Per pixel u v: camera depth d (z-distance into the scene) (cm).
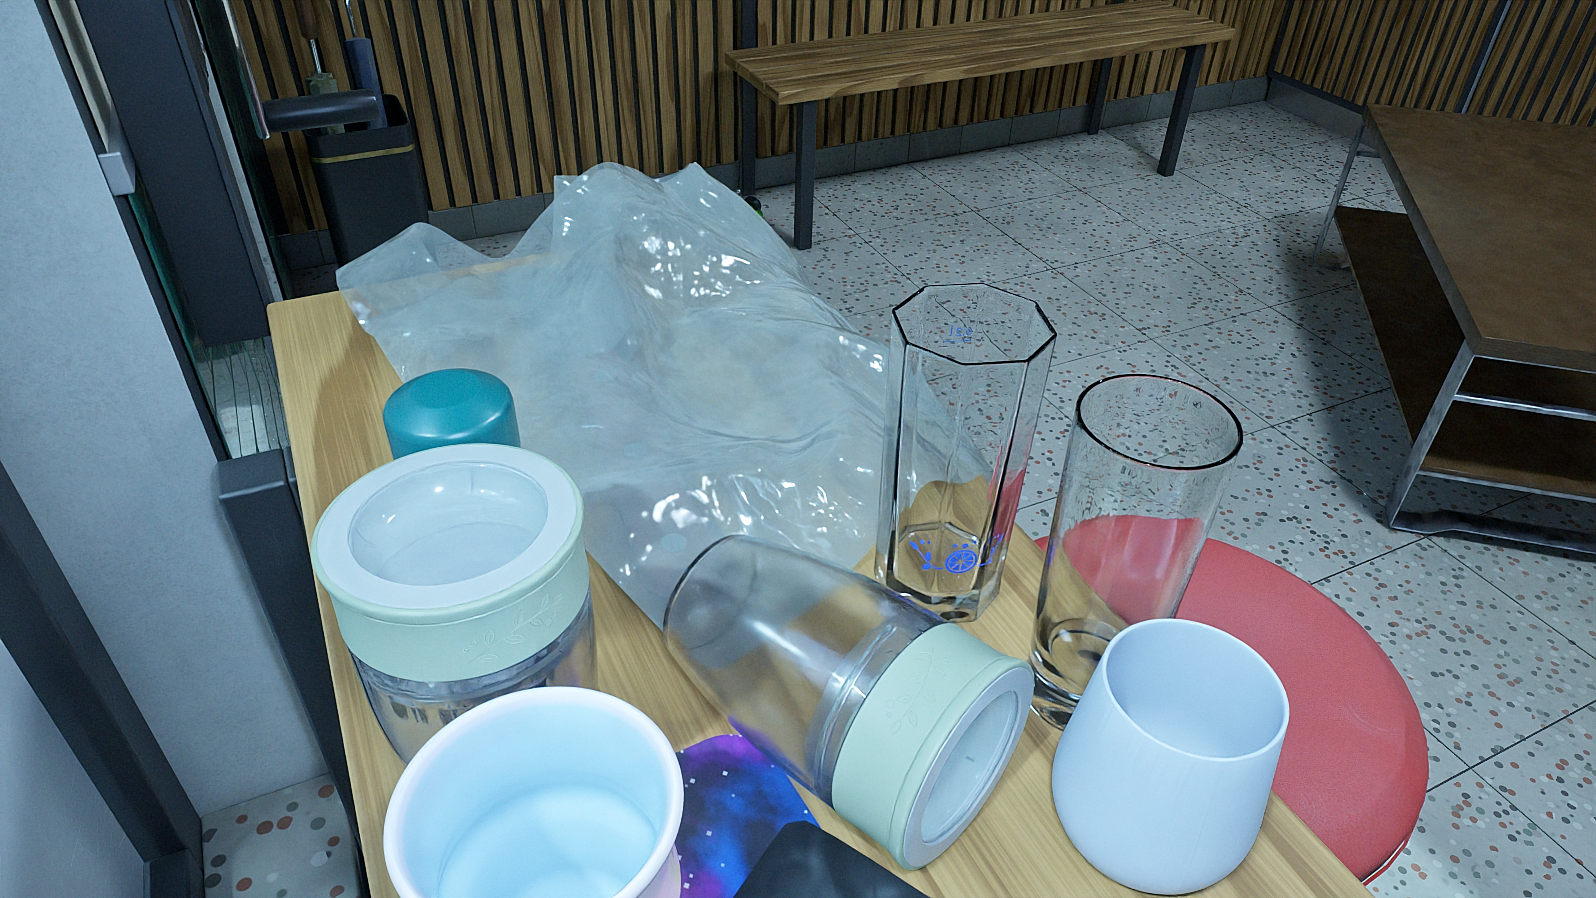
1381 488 218.0
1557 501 216.2
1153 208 323.6
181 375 66.8
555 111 284.8
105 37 58.0
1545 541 201.8
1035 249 299.6
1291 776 70.6
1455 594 193.9
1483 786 161.1
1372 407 241.3
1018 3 331.3
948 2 319.2
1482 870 149.9
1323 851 38.0
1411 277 257.5
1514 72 319.4
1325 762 71.6
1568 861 151.4
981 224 311.5
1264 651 79.2
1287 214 323.1
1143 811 33.1
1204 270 292.2
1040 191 331.3
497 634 30.5
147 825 79.0
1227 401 241.7
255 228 216.4
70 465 66.9
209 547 74.5
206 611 77.3
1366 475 221.3
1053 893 36.5
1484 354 182.5
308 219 273.2
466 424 36.3
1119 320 269.4
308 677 67.4
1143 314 272.1
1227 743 37.8
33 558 65.6
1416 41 340.5
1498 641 185.0
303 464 53.8
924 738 32.8
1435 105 340.2
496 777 31.9
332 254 279.9
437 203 284.7
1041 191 331.3
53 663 68.1
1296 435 231.9
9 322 60.8
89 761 73.5
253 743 86.2
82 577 71.5
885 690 34.0
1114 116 374.5
